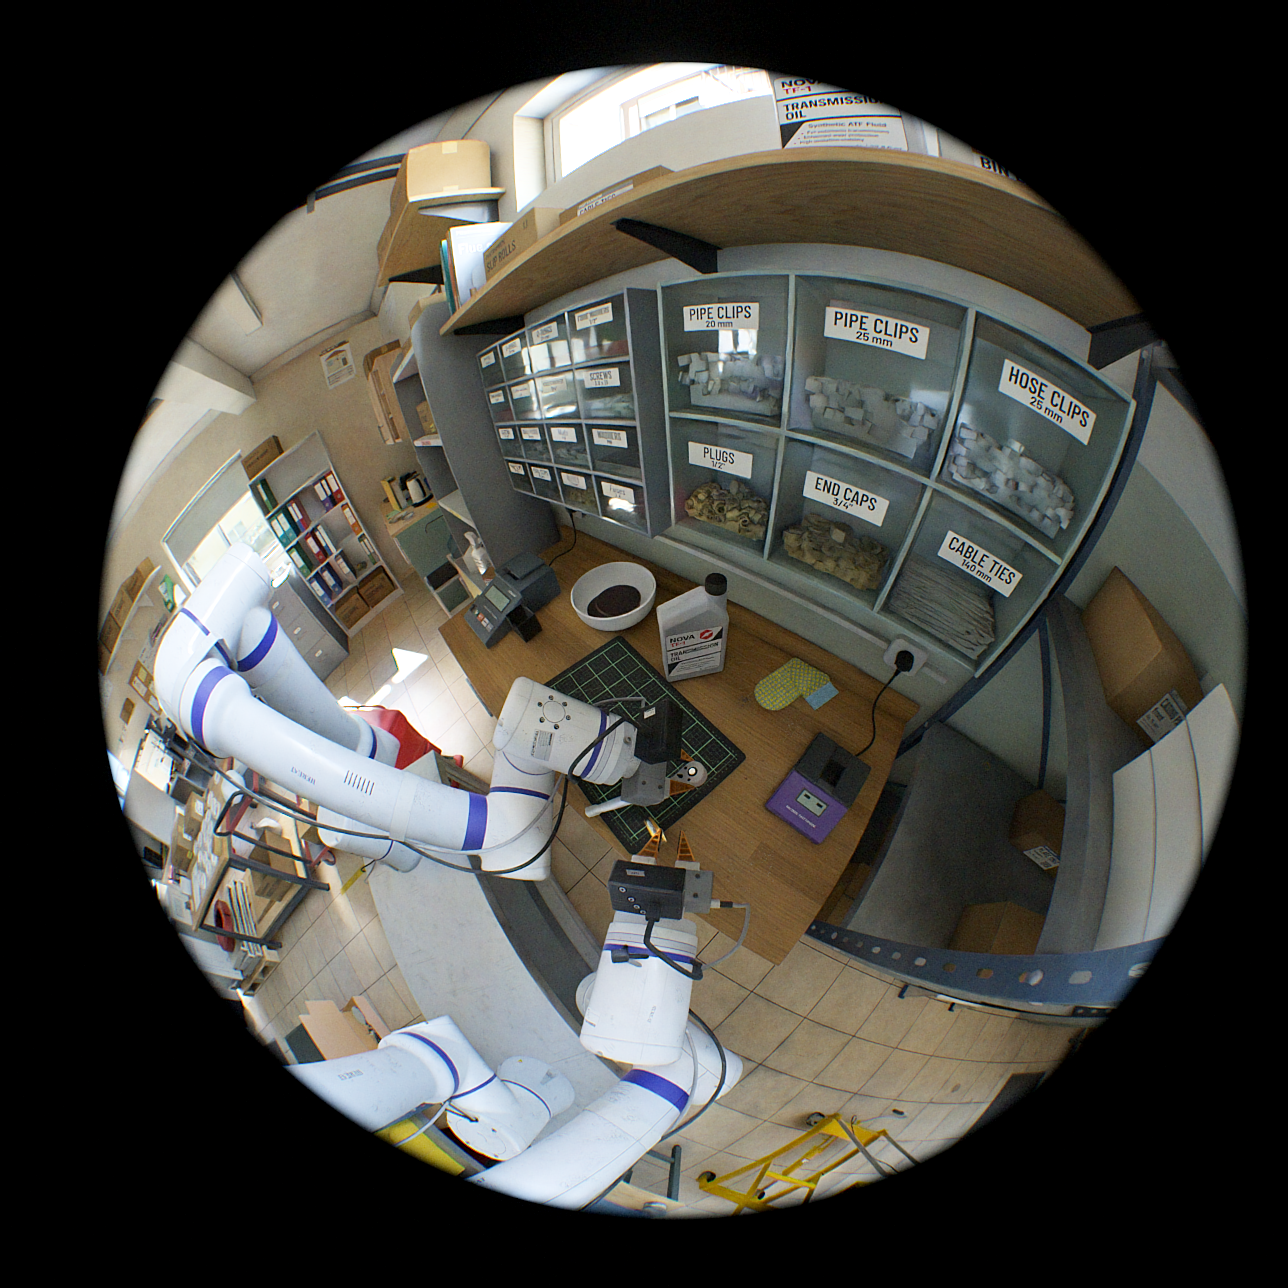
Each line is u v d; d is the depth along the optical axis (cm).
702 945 92.4
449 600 209.5
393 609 240.9
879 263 15.7
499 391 58.6
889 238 10.4
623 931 23.3
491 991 37.7
